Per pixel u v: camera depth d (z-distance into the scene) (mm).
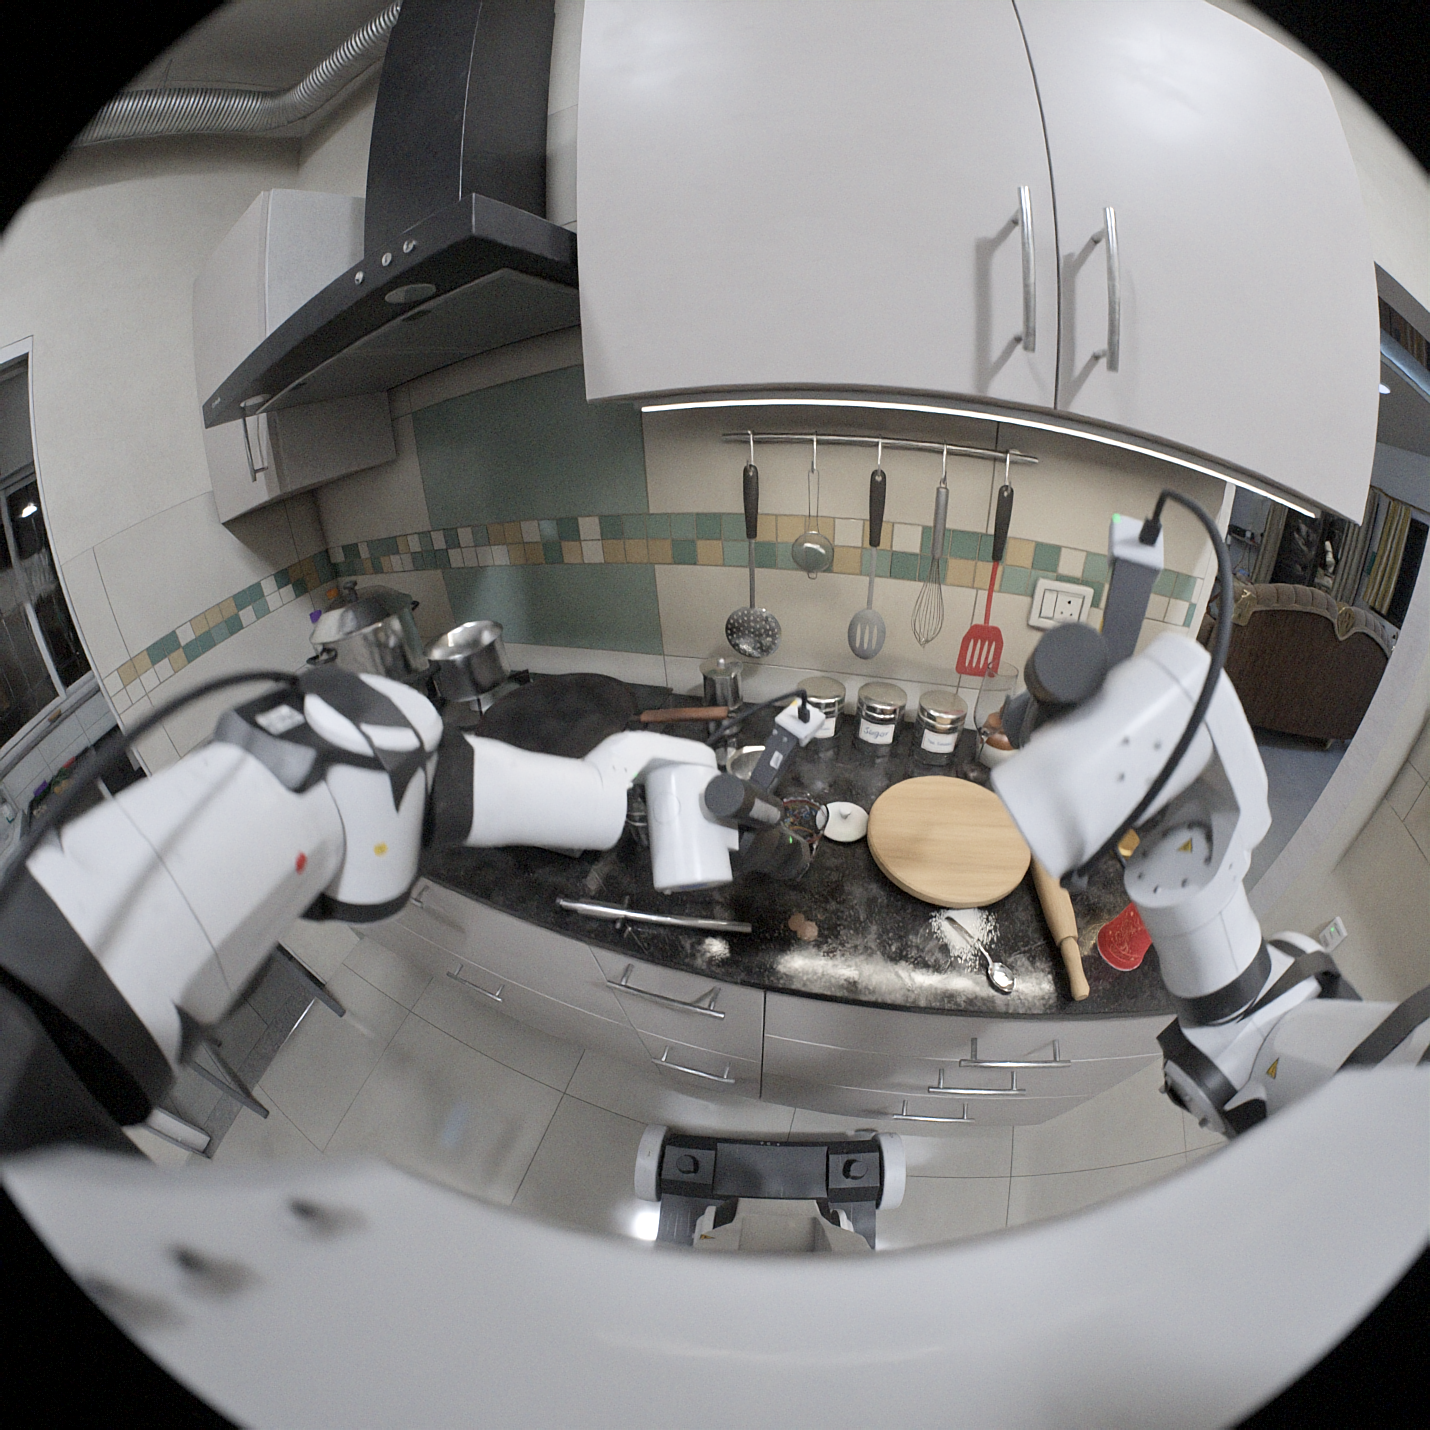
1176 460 363
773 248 331
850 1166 693
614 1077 1064
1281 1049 110
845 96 207
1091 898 558
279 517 935
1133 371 295
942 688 894
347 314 315
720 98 228
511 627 1095
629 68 204
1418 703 429
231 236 305
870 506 695
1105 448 574
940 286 315
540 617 1056
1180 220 173
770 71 198
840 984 508
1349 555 2236
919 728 824
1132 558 225
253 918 112
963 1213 677
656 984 626
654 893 630
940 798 710
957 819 671
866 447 701
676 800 387
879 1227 688
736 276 356
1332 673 1497
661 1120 966
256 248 336
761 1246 328
